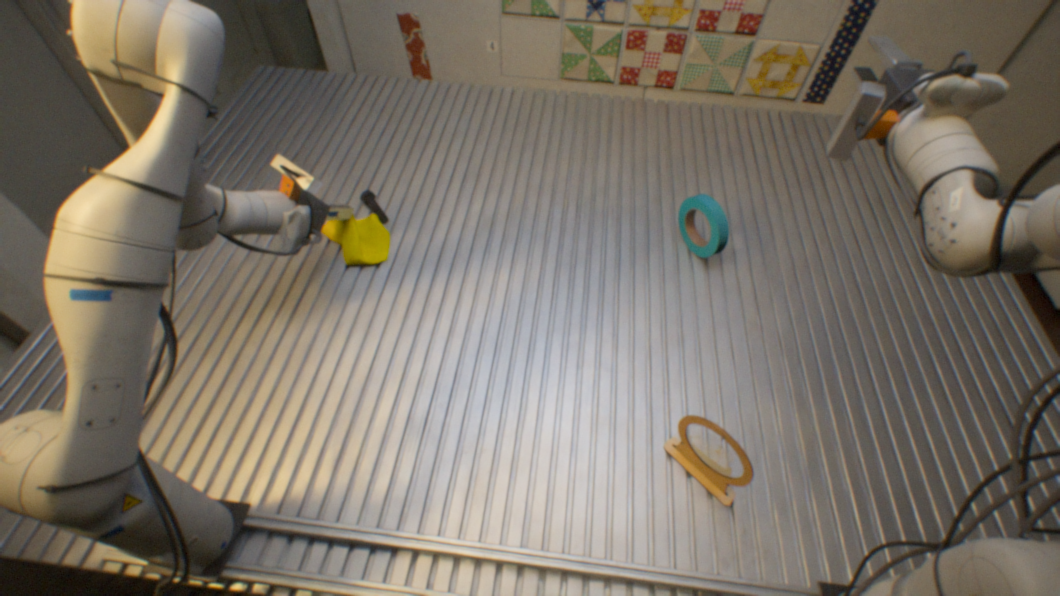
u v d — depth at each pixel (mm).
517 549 738
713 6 1379
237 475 813
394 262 1097
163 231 503
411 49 1590
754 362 955
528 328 991
